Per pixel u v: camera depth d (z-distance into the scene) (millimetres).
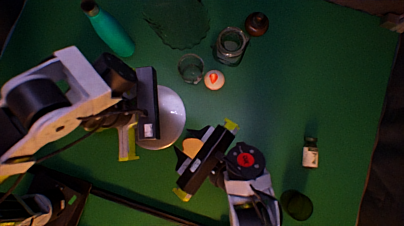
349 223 706
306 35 780
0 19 730
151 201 709
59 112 250
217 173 392
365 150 734
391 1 718
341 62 769
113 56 328
